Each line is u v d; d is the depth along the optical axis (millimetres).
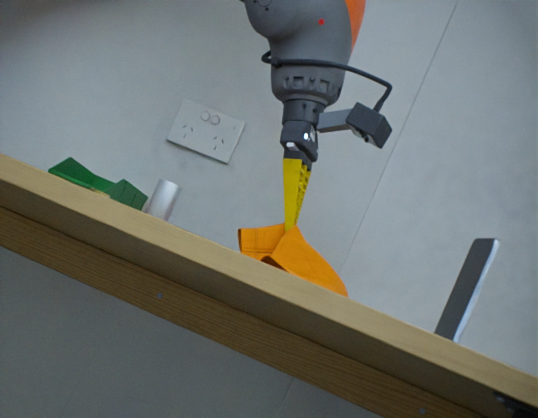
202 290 2294
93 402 2422
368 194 2349
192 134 2460
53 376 2455
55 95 2569
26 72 2597
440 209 2307
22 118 2580
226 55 2481
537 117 2289
